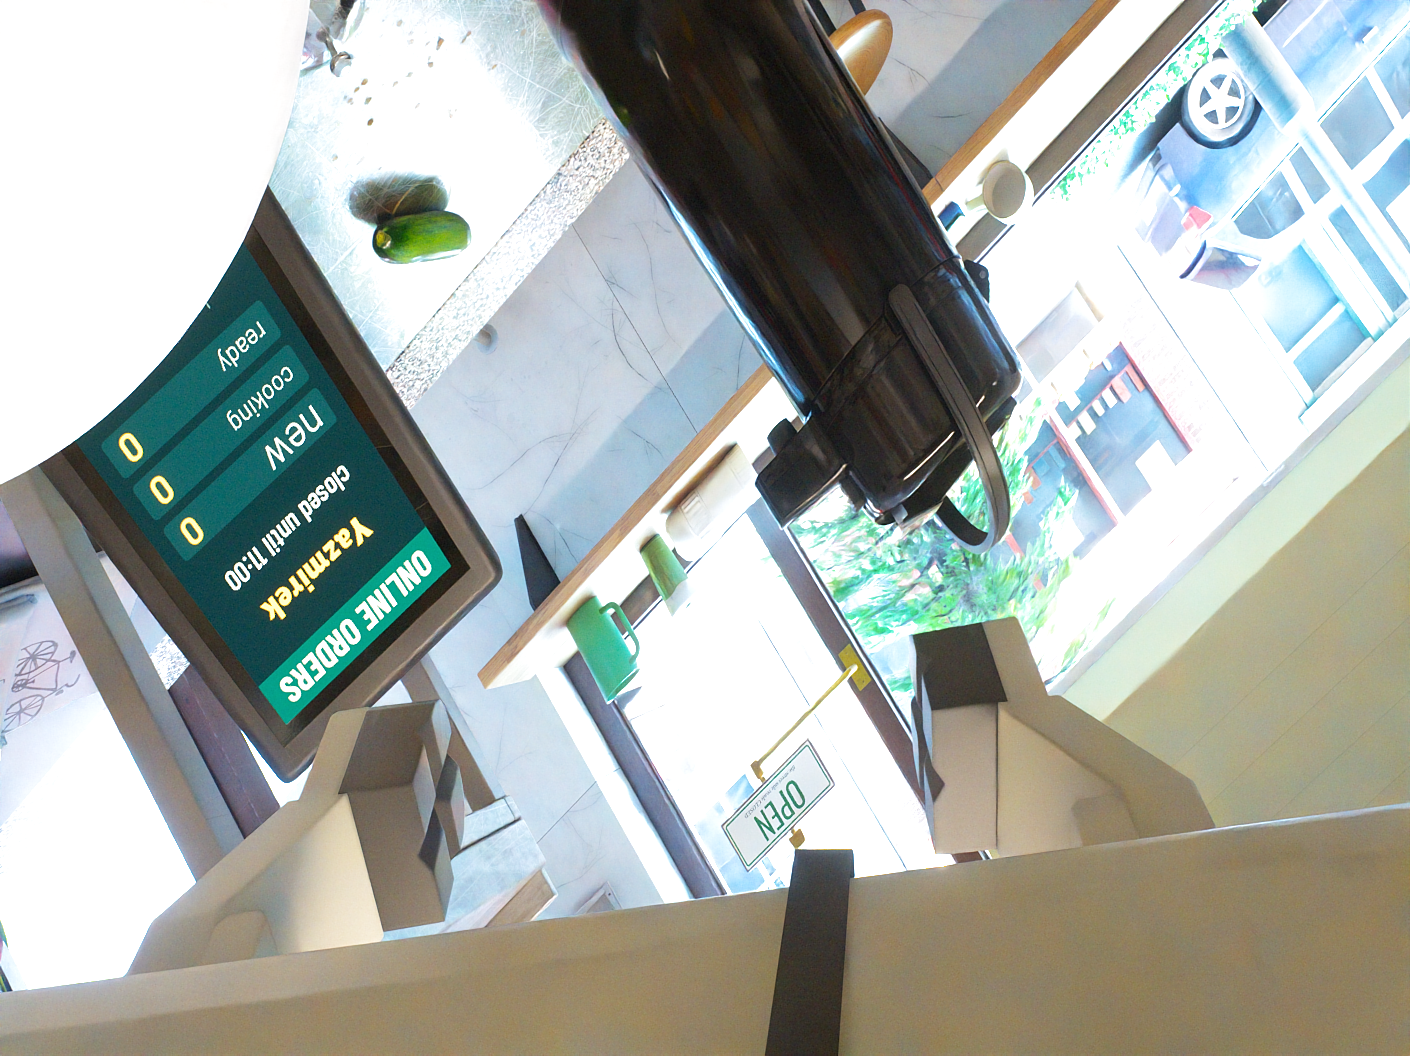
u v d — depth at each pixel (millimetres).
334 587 614
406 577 625
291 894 133
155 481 575
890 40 2331
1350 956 93
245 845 133
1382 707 2570
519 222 1030
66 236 277
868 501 756
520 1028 97
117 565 580
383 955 106
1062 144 2755
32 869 3846
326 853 137
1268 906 97
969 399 697
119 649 624
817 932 98
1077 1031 90
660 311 2766
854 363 723
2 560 751
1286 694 2611
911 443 717
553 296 2825
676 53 742
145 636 966
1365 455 2581
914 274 720
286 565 604
